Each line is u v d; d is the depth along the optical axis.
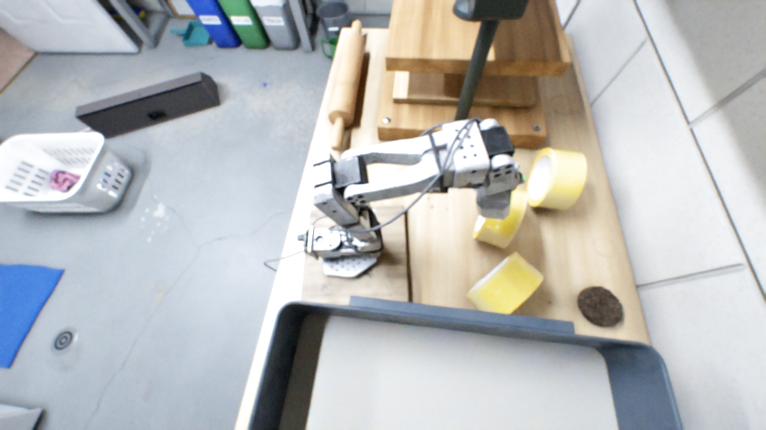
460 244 0.504
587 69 0.642
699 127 0.381
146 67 2.103
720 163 0.351
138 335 1.295
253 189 1.594
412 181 0.247
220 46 2.134
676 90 0.419
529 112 0.565
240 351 1.241
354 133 0.625
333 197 0.250
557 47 0.467
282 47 2.079
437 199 0.544
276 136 1.749
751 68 0.327
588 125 0.598
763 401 0.292
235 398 1.167
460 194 0.546
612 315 0.425
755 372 0.300
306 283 0.472
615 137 0.536
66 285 1.416
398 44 0.493
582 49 0.669
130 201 1.607
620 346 0.300
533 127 0.546
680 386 0.376
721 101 0.356
